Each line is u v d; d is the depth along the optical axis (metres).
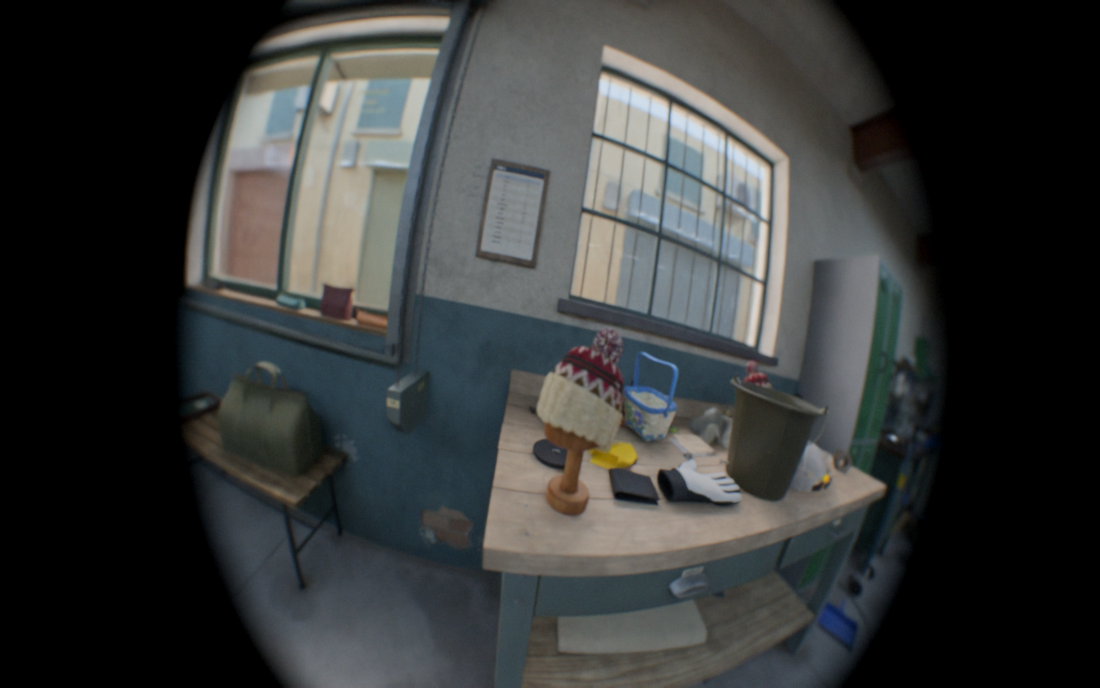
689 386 1.214
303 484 0.718
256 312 0.849
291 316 0.894
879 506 1.128
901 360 1.576
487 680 0.703
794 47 0.993
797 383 1.356
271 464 0.683
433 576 1.059
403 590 0.926
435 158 0.928
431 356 1.029
